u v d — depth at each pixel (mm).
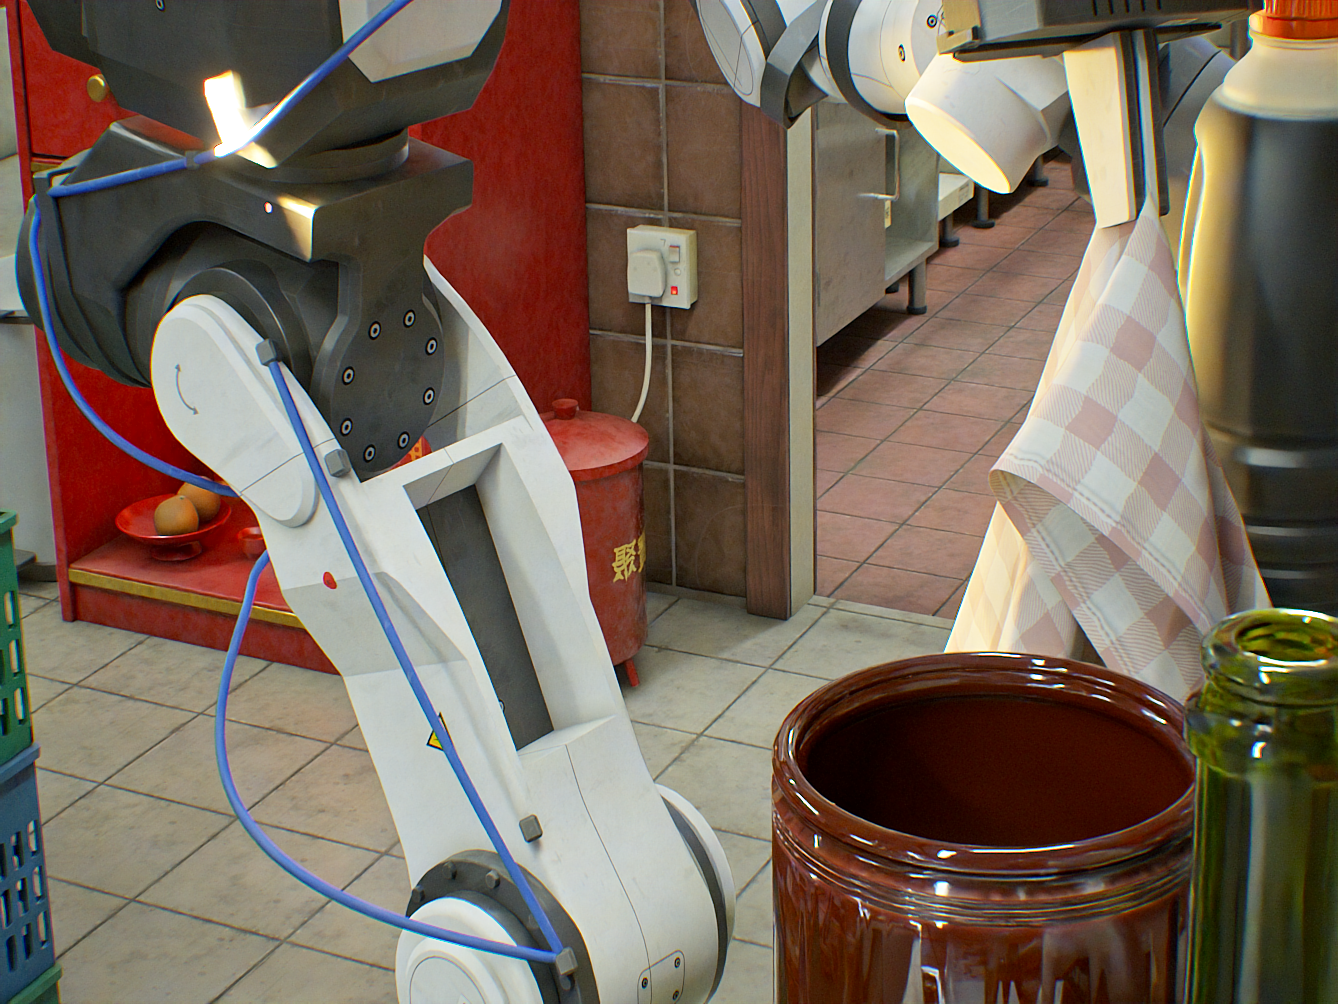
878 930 702
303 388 1459
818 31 1423
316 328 1459
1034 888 686
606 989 1425
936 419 4133
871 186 4261
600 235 3409
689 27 3265
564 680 1514
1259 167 978
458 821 1462
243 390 1437
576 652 1502
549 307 3344
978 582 1027
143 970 2665
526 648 1527
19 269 1599
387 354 1479
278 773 3066
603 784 1472
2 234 5334
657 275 3317
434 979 1436
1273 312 983
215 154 1404
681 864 1485
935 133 1235
